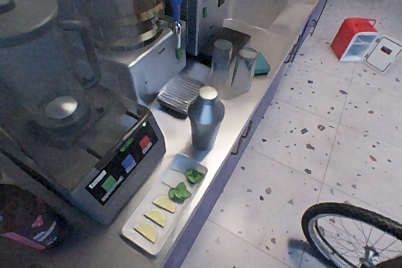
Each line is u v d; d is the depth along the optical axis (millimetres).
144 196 588
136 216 551
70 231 534
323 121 1944
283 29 1076
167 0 795
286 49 983
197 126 578
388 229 872
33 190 588
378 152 1778
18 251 507
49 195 582
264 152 1746
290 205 1512
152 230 531
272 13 1341
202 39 885
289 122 1926
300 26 1097
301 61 2419
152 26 619
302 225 1248
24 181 601
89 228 539
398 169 1696
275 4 1300
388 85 2239
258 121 1640
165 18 743
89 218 552
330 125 1921
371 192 1583
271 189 1574
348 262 1270
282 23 1108
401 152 1785
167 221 549
